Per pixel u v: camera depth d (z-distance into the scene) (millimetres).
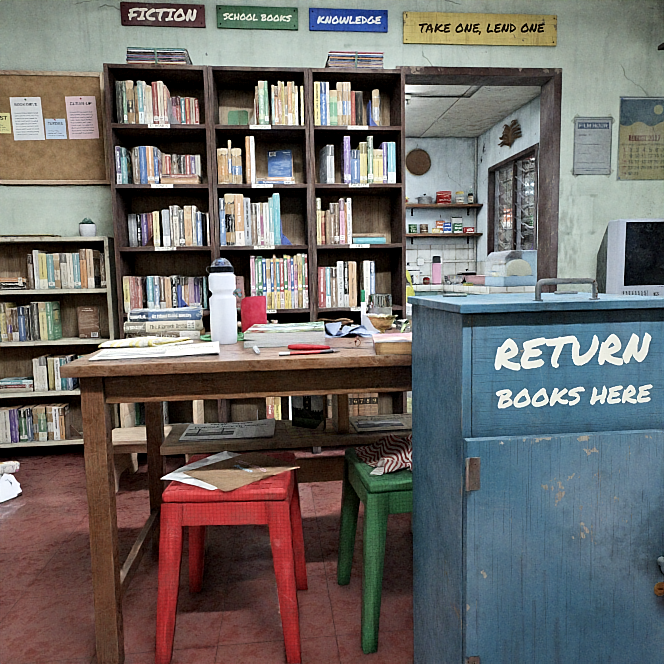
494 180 6151
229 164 2790
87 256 2879
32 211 2980
